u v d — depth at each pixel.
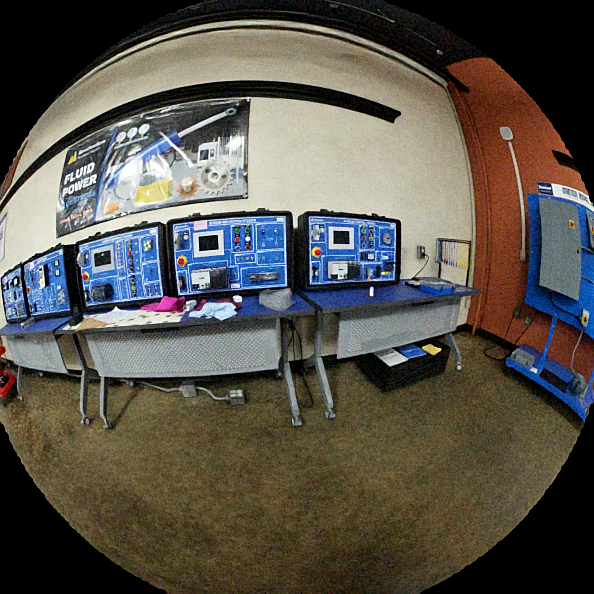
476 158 1.620
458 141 1.663
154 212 1.276
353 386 1.618
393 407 1.329
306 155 1.422
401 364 1.564
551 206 0.630
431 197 1.766
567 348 0.775
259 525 0.586
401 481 0.753
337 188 1.548
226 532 0.523
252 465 0.942
